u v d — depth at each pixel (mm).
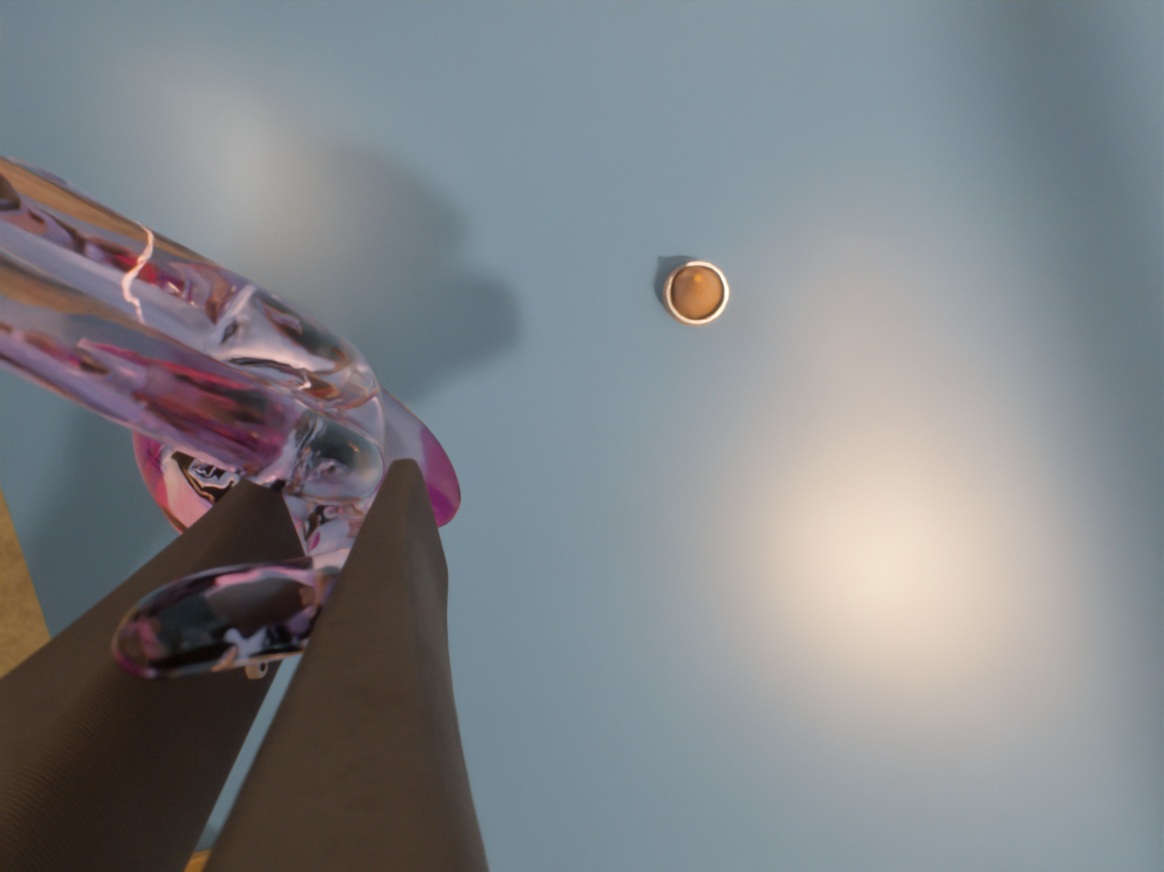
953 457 304
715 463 316
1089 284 293
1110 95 288
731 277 310
